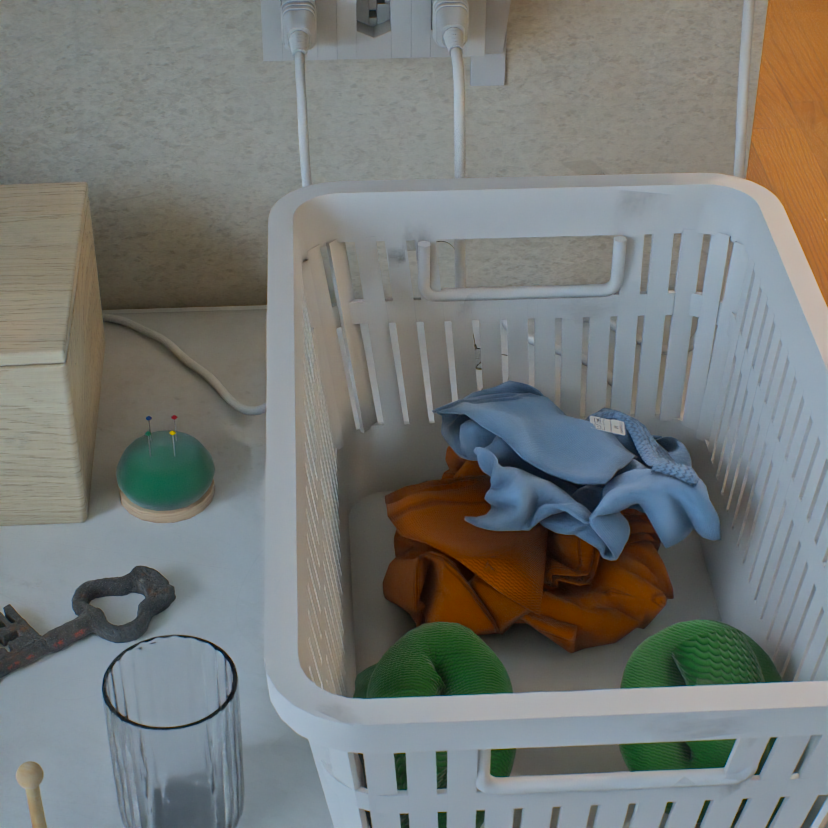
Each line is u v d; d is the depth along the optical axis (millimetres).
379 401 1239
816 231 2895
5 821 943
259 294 1358
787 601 953
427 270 1084
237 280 1349
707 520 978
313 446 970
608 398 1242
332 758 781
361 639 1047
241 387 1251
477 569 994
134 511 1137
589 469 997
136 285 1347
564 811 802
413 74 1258
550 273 1361
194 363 1263
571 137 1294
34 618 1066
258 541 1122
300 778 968
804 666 921
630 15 1241
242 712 1006
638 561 1035
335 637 934
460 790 785
